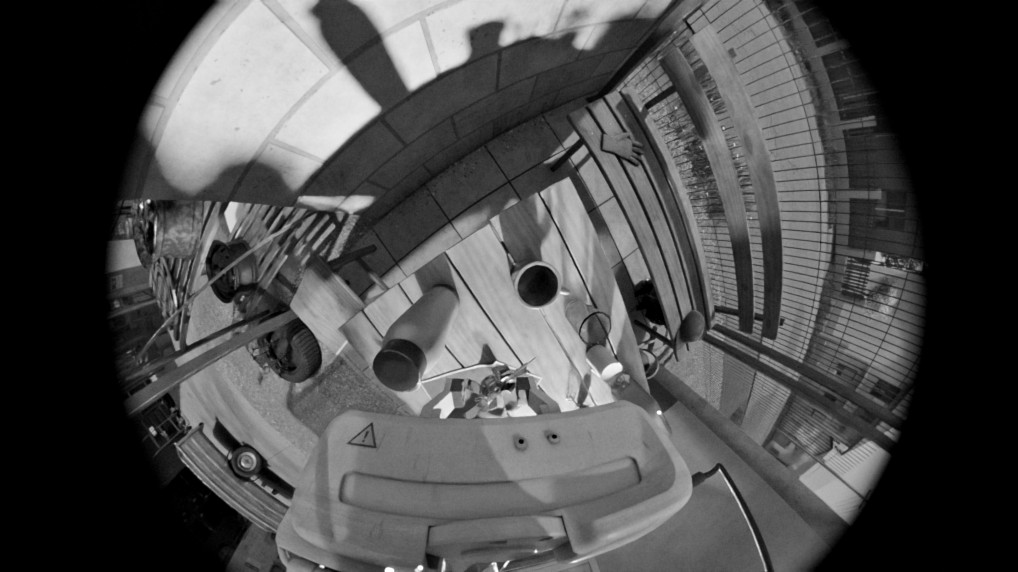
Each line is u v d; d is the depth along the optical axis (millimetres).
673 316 898
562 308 449
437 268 386
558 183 380
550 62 521
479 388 137
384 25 173
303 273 961
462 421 98
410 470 65
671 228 774
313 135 280
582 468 72
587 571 561
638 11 325
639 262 1279
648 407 397
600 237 1193
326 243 949
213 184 144
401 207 983
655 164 689
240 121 123
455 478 66
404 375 174
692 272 852
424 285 390
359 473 58
